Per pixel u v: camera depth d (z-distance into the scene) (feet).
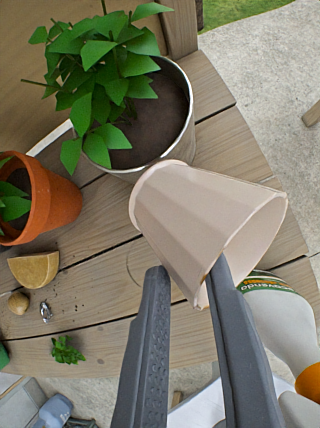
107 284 0.958
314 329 0.370
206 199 0.275
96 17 0.349
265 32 3.017
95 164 0.529
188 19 0.608
